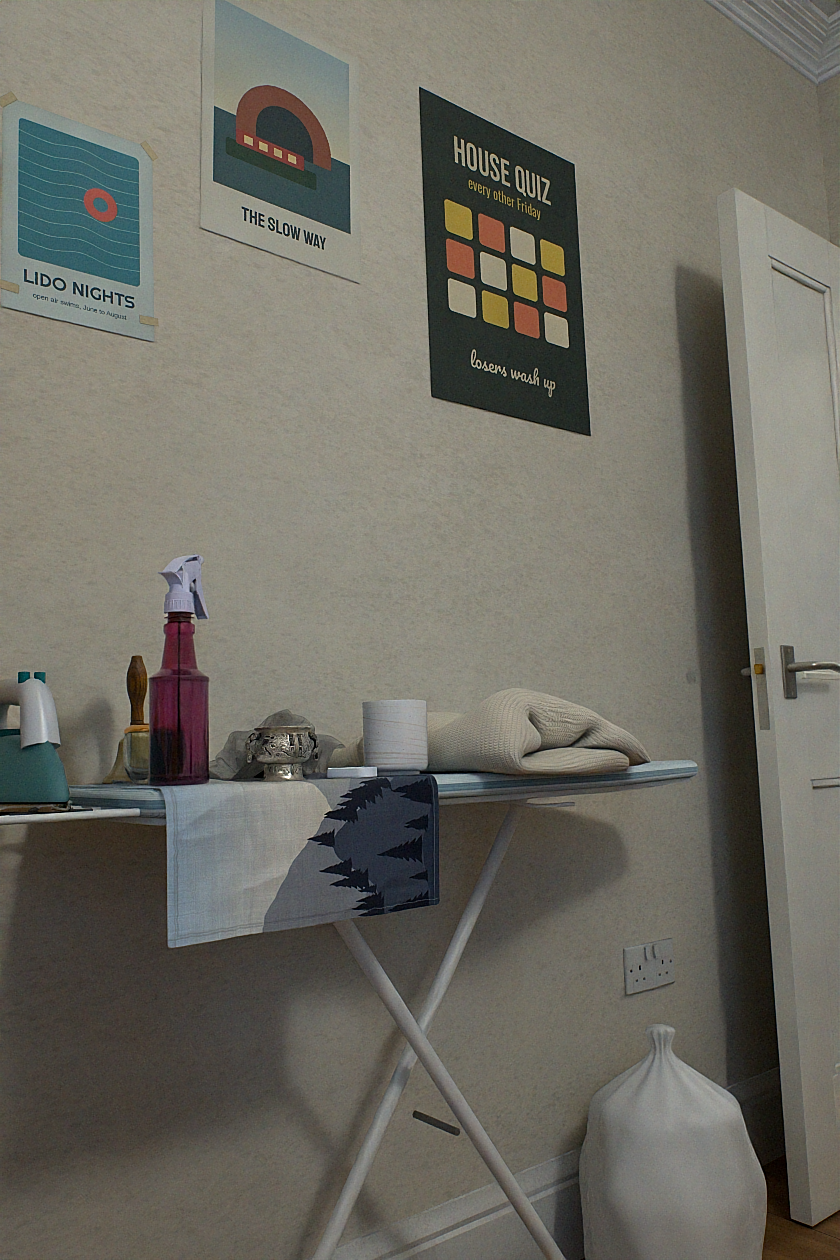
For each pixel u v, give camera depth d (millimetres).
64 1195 1200
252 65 1578
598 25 2192
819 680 2009
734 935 2109
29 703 991
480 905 1430
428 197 1792
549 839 1794
